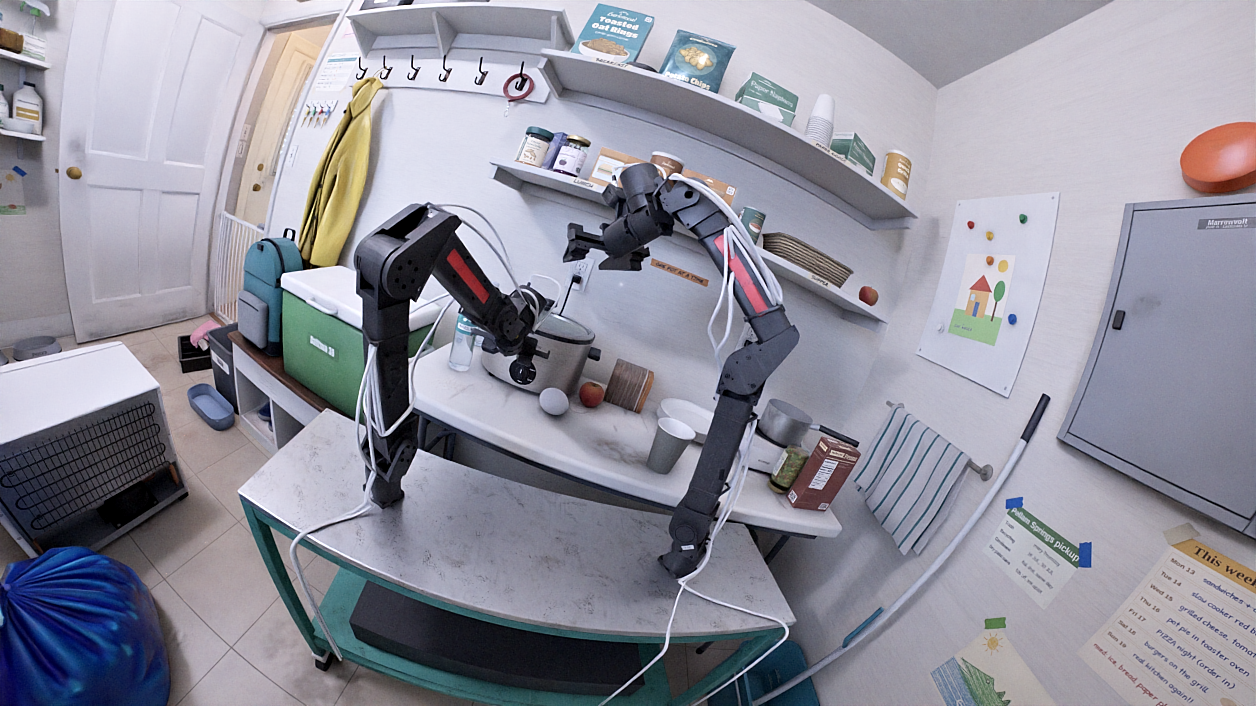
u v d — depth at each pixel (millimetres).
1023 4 303
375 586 569
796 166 1001
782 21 916
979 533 474
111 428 277
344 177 1034
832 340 1198
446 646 519
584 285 1192
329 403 898
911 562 644
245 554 551
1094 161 283
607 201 601
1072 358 355
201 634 280
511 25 886
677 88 805
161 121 592
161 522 394
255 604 452
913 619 522
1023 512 378
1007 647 255
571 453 767
